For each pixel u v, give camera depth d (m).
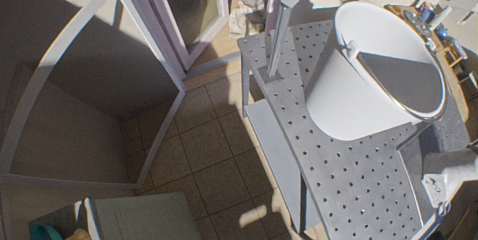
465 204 1.022
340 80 0.301
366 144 0.485
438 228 1.002
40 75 0.319
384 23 0.316
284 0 0.242
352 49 0.228
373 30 0.352
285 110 0.518
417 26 0.958
